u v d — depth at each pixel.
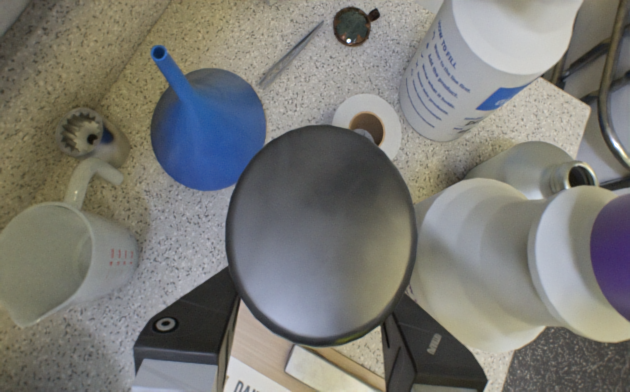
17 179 0.278
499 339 0.172
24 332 0.280
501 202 0.165
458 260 0.167
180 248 0.303
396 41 0.363
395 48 0.361
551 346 1.185
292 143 0.111
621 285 0.094
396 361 0.135
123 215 0.305
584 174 0.242
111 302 0.289
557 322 0.129
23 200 0.292
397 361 0.134
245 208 0.106
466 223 0.170
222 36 0.349
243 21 0.354
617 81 0.786
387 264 0.106
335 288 0.103
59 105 0.283
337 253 0.105
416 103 0.310
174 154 0.289
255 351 0.287
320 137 0.113
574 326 0.115
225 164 0.297
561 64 1.038
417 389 0.114
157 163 0.317
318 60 0.351
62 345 0.280
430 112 0.299
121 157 0.307
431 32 0.262
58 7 0.246
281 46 0.351
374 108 0.303
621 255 0.093
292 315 0.101
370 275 0.105
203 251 0.304
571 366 1.176
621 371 1.186
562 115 0.360
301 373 0.279
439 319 0.182
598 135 0.837
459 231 0.172
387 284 0.104
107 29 0.293
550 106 0.361
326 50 0.354
